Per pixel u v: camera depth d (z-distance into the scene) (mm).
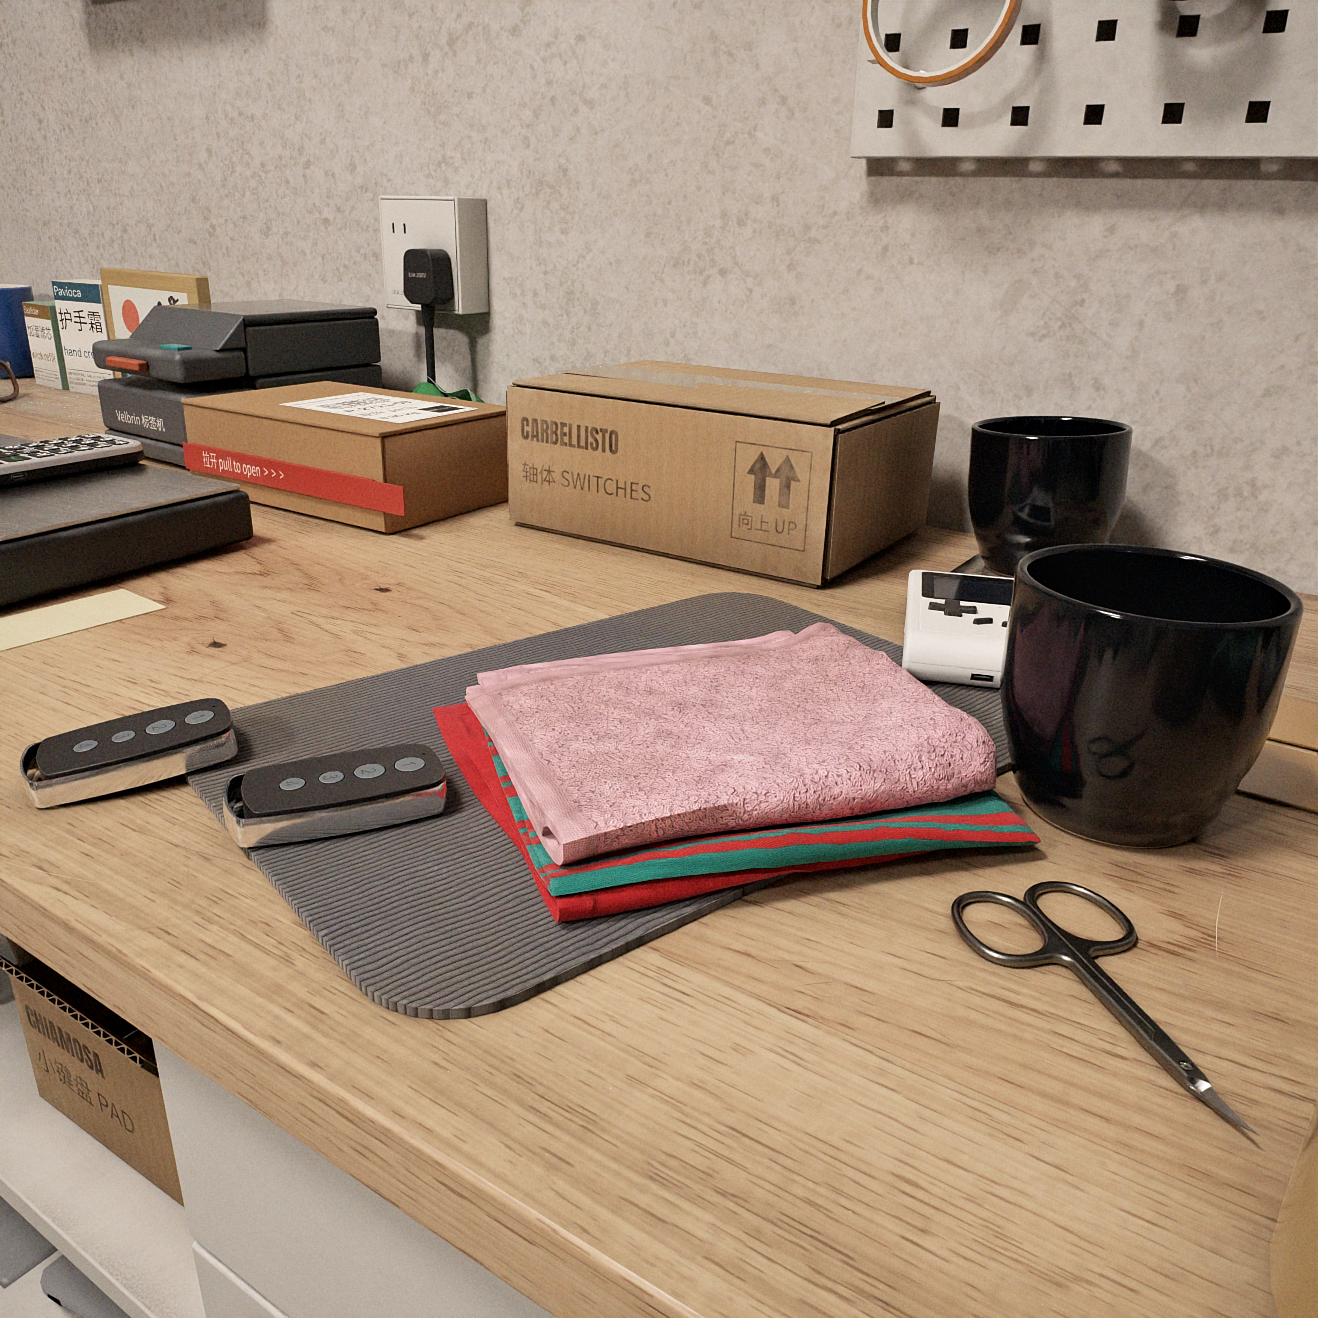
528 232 838
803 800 319
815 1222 213
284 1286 316
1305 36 522
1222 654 306
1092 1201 219
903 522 654
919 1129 236
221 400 723
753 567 597
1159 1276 204
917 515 672
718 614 531
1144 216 602
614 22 745
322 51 899
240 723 406
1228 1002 278
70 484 607
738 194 732
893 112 661
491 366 898
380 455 638
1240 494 617
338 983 276
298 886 309
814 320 729
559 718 362
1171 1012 273
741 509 590
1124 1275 204
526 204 831
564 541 655
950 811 341
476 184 852
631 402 608
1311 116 530
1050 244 633
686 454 598
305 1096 250
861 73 644
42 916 307
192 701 391
